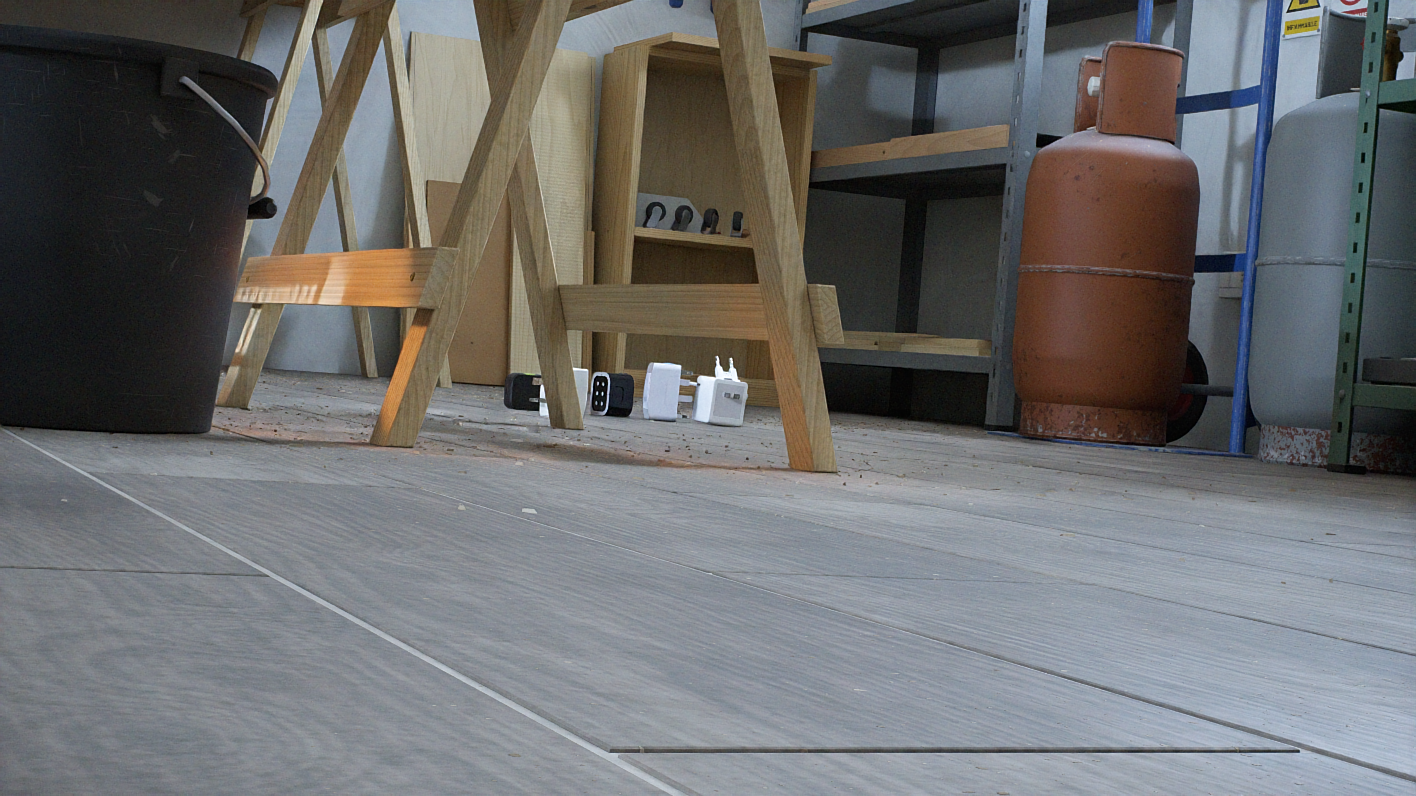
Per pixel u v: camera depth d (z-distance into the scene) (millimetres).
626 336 4560
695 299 1871
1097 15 4171
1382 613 853
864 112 4771
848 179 4661
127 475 1059
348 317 4324
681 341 4612
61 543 721
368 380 3874
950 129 4668
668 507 1139
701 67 4454
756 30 1640
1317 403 3030
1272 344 3088
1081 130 3489
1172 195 3303
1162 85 3339
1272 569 1042
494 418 2342
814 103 4488
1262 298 3125
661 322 1952
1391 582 1023
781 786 401
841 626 663
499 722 444
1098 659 631
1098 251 3289
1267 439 3131
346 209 4125
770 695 510
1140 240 3286
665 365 2751
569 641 578
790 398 1690
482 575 727
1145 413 3329
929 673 572
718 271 4639
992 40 4534
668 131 4575
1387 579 1040
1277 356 3077
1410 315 2991
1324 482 2433
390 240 4351
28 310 1402
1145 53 3324
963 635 665
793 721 475
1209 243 3821
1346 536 1382
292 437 1565
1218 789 434
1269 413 3103
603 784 388
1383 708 574
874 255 4801
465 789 374
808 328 1670
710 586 751
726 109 4627
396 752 403
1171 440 3704
